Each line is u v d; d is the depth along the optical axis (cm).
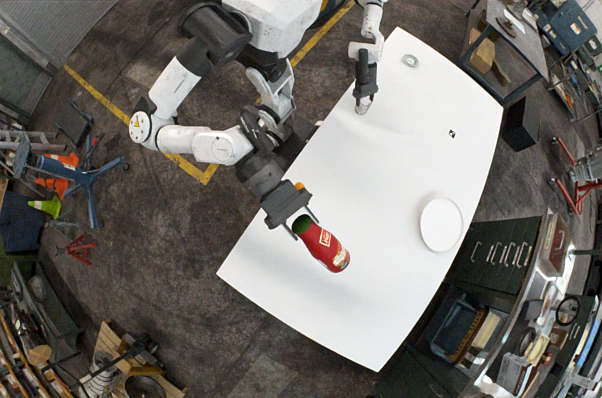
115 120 188.1
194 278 164.9
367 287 90.5
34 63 151.7
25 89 163.6
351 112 102.7
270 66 73.8
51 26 141.0
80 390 92.7
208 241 169.6
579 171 136.6
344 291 90.3
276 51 60.1
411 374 119.0
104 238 168.8
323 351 155.6
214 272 165.9
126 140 184.0
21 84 149.3
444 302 147.7
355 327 87.6
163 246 168.6
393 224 94.6
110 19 222.9
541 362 106.6
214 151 43.2
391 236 93.8
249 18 43.9
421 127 101.9
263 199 49.1
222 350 155.1
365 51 67.7
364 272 91.5
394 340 86.1
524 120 152.0
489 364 69.9
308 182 97.5
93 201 160.8
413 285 90.2
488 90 194.6
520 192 175.3
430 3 218.2
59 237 167.5
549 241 74.8
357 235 94.0
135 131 45.6
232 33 41.4
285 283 91.0
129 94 192.9
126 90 194.0
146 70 197.4
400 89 105.3
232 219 172.4
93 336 150.5
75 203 174.0
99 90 196.2
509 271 96.9
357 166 98.6
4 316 105.4
